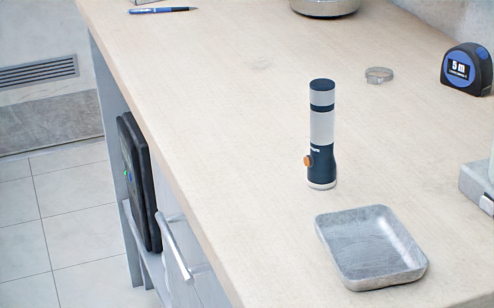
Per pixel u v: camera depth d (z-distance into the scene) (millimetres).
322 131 793
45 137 2763
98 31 1306
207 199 828
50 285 2102
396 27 1266
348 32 1252
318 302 676
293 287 695
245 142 935
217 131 963
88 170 2641
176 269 1175
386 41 1212
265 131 958
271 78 1099
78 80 2690
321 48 1194
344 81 1082
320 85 768
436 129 948
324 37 1235
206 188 847
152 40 1254
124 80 1116
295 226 778
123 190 1898
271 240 759
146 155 1543
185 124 984
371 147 913
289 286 696
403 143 919
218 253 744
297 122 976
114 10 1402
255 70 1127
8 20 2481
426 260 686
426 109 997
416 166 872
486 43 1138
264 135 949
